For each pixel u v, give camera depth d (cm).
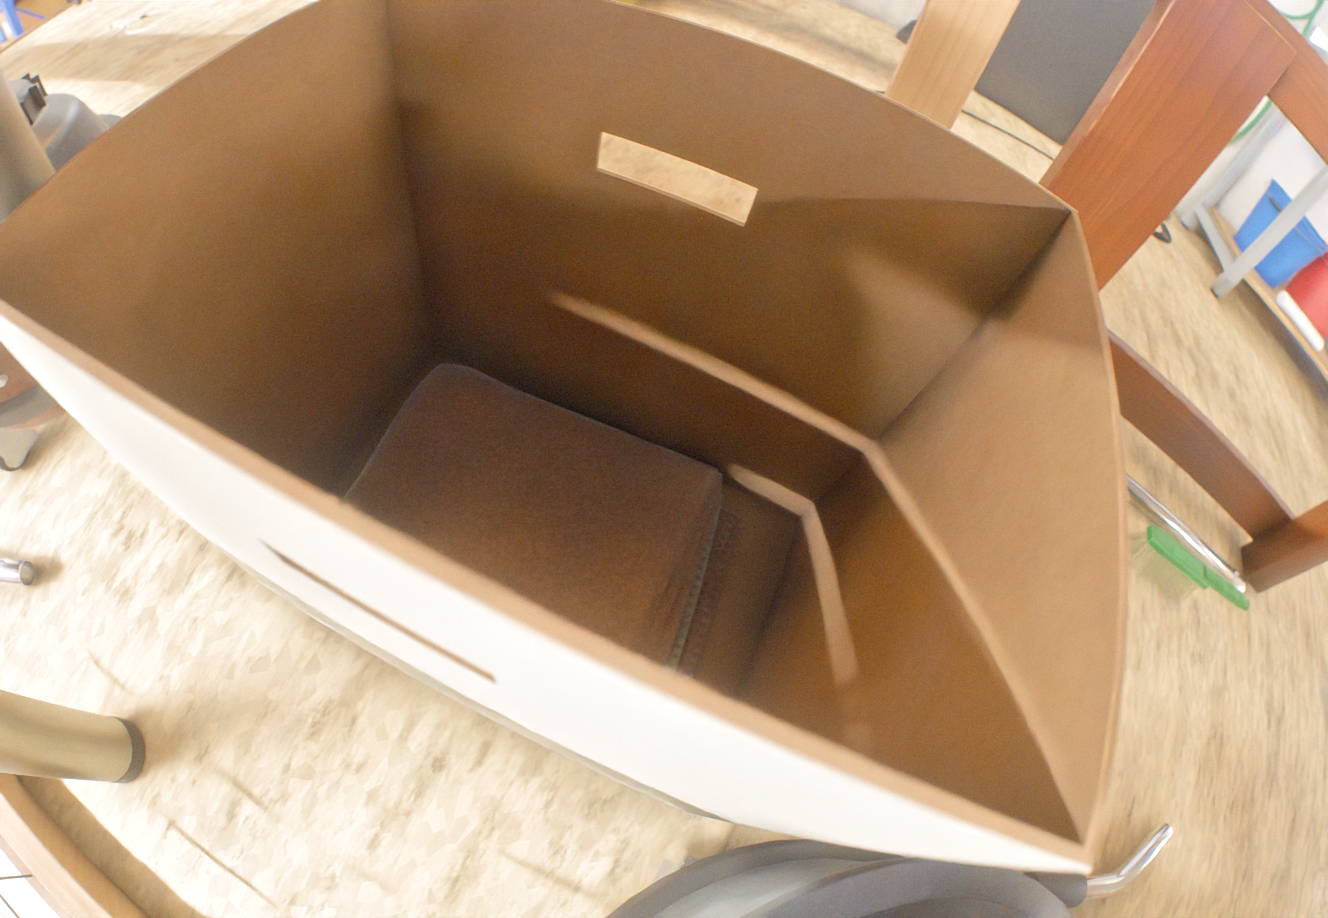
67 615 46.3
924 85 44.2
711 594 52.5
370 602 18.2
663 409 52.5
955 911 19.8
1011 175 21.4
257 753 44.4
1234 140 85.1
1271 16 15.6
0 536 48.2
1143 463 68.2
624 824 45.3
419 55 30.0
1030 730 13.9
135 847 39.1
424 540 48.4
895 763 20.6
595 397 55.6
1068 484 16.8
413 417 51.2
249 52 21.2
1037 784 12.5
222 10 107.5
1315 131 20.0
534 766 46.6
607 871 43.7
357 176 35.2
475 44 28.2
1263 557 58.7
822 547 45.0
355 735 46.1
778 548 55.6
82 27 114.9
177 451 13.5
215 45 96.1
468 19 26.7
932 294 30.0
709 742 12.4
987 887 21.4
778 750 10.3
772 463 51.6
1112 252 47.6
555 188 36.4
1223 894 41.4
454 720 47.5
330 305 40.5
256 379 36.5
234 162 25.1
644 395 52.0
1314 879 40.0
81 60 99.9
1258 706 53.3
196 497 19.9
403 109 34.5
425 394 52.2
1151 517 62.4
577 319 47.3
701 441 53.9
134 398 12.0
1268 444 79.6
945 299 29.8
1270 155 79.1
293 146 28.3
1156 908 41.7
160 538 50.7
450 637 16.1
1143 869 41.0
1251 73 20.8
